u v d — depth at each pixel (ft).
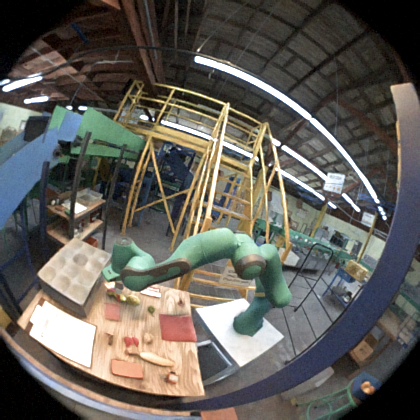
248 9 2.677
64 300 1.080
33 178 1.401
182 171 11.536
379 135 3.437
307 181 23.764
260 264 1.594
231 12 3.226
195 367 1.276
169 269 1.513
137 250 1.782
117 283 1.791
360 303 0.230
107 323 1.403
